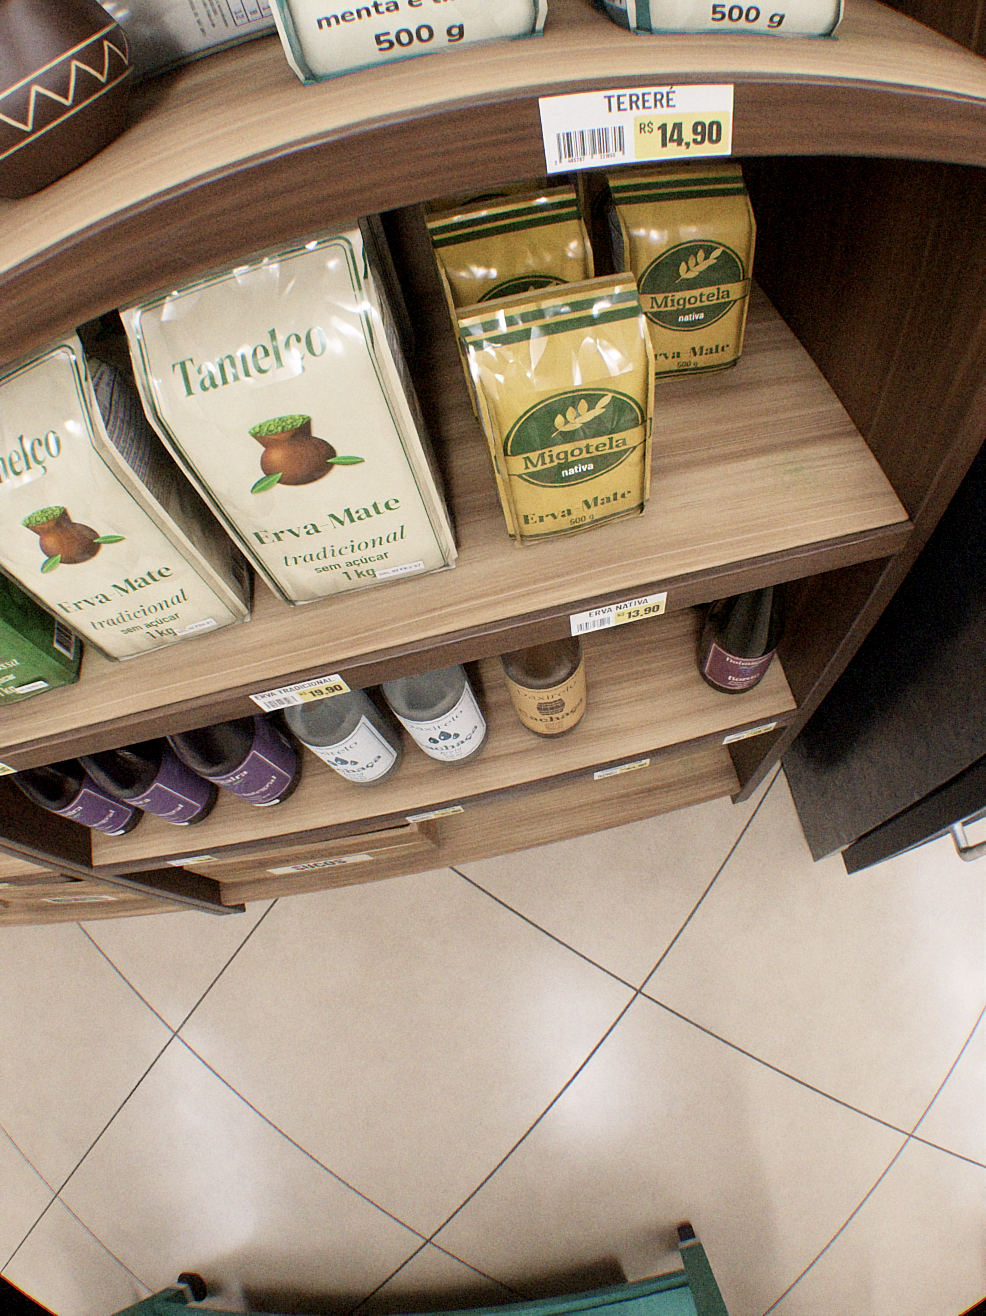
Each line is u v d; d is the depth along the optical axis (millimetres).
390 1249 899
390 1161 983
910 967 1019
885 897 1083
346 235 280
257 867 1054
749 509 467
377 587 474
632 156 189
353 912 1193
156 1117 1032
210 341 293
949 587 568
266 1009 1125
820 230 432
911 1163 847
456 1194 946
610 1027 1061
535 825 1128
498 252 393
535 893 1175
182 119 201
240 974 1157
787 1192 872
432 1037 1082
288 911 1203
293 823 792
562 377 348
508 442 379
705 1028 1036
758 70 168
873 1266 756
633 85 165
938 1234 755
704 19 178
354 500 386
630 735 792
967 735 580
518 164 187
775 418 499
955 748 607
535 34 189
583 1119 991
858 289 417
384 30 175
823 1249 801
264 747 711
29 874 794
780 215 480
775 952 1075
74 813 697
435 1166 974
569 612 451
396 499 394
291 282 288
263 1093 1052
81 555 362
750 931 1098
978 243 276
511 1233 902
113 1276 844
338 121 169
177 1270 866
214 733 640
